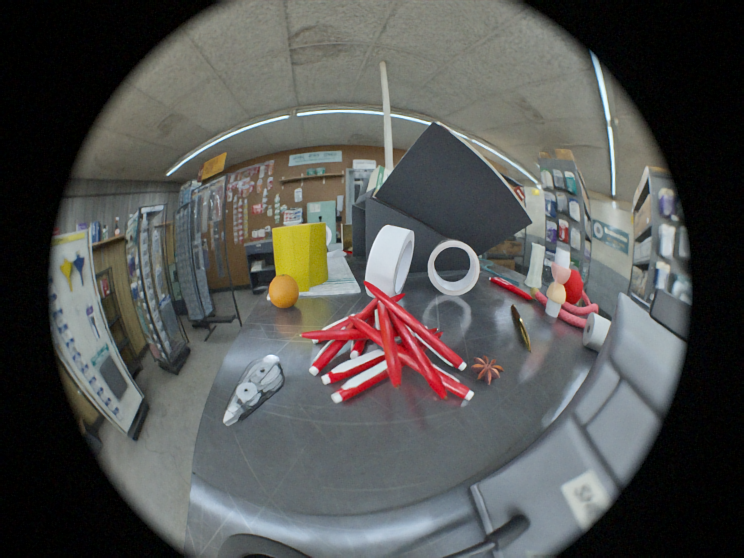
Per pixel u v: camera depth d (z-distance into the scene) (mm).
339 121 1811
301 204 3047
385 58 451
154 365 722
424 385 143
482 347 181
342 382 149
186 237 1354
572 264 822
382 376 147
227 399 104
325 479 62
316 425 105
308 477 61
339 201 3140
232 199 2608
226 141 1301
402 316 184
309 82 744
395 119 1767
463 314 256
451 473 59
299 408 118
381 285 249
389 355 125
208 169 1097
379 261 239
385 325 166
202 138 811
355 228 589
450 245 297
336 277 412
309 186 2962
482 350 176
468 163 239
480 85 500
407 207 375
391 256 235
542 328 189
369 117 1738
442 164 260
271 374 136
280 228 295
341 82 848
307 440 91
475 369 142
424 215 386
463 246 289
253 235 2925
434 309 275
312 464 72
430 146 233
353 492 54
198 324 1753
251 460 59
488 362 156
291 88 765
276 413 108
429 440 91
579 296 198
